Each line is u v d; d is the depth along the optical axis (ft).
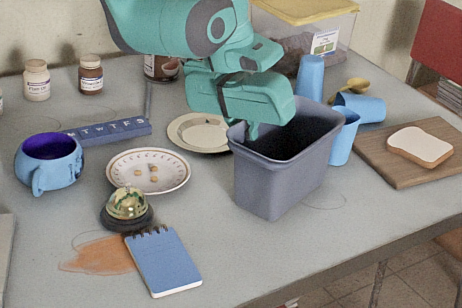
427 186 4.880
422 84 8.654
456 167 5.021
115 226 4.114
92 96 5.348
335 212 4.524
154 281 3.816
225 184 4.634
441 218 4.606
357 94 5.847
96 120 5.087
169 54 3.833
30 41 5.611
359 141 5.151
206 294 3.826
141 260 3.928
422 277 7.889
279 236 4.273
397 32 8.007
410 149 5.059
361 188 4.770
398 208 4.637
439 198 4.782
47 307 3.648
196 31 3.686
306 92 5.558
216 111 4.362
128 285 3.821
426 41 7.215
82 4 5.725
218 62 4.071
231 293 3.851
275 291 3.898
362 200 4.662
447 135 5.366
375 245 4.308
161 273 3.868
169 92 5.524
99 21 5.867
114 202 4.124
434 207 4.693
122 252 4.016
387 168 4.906
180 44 3.718
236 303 3.797
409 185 4.835
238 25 4.020
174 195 4.483
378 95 5.874
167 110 5.303
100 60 5.819
